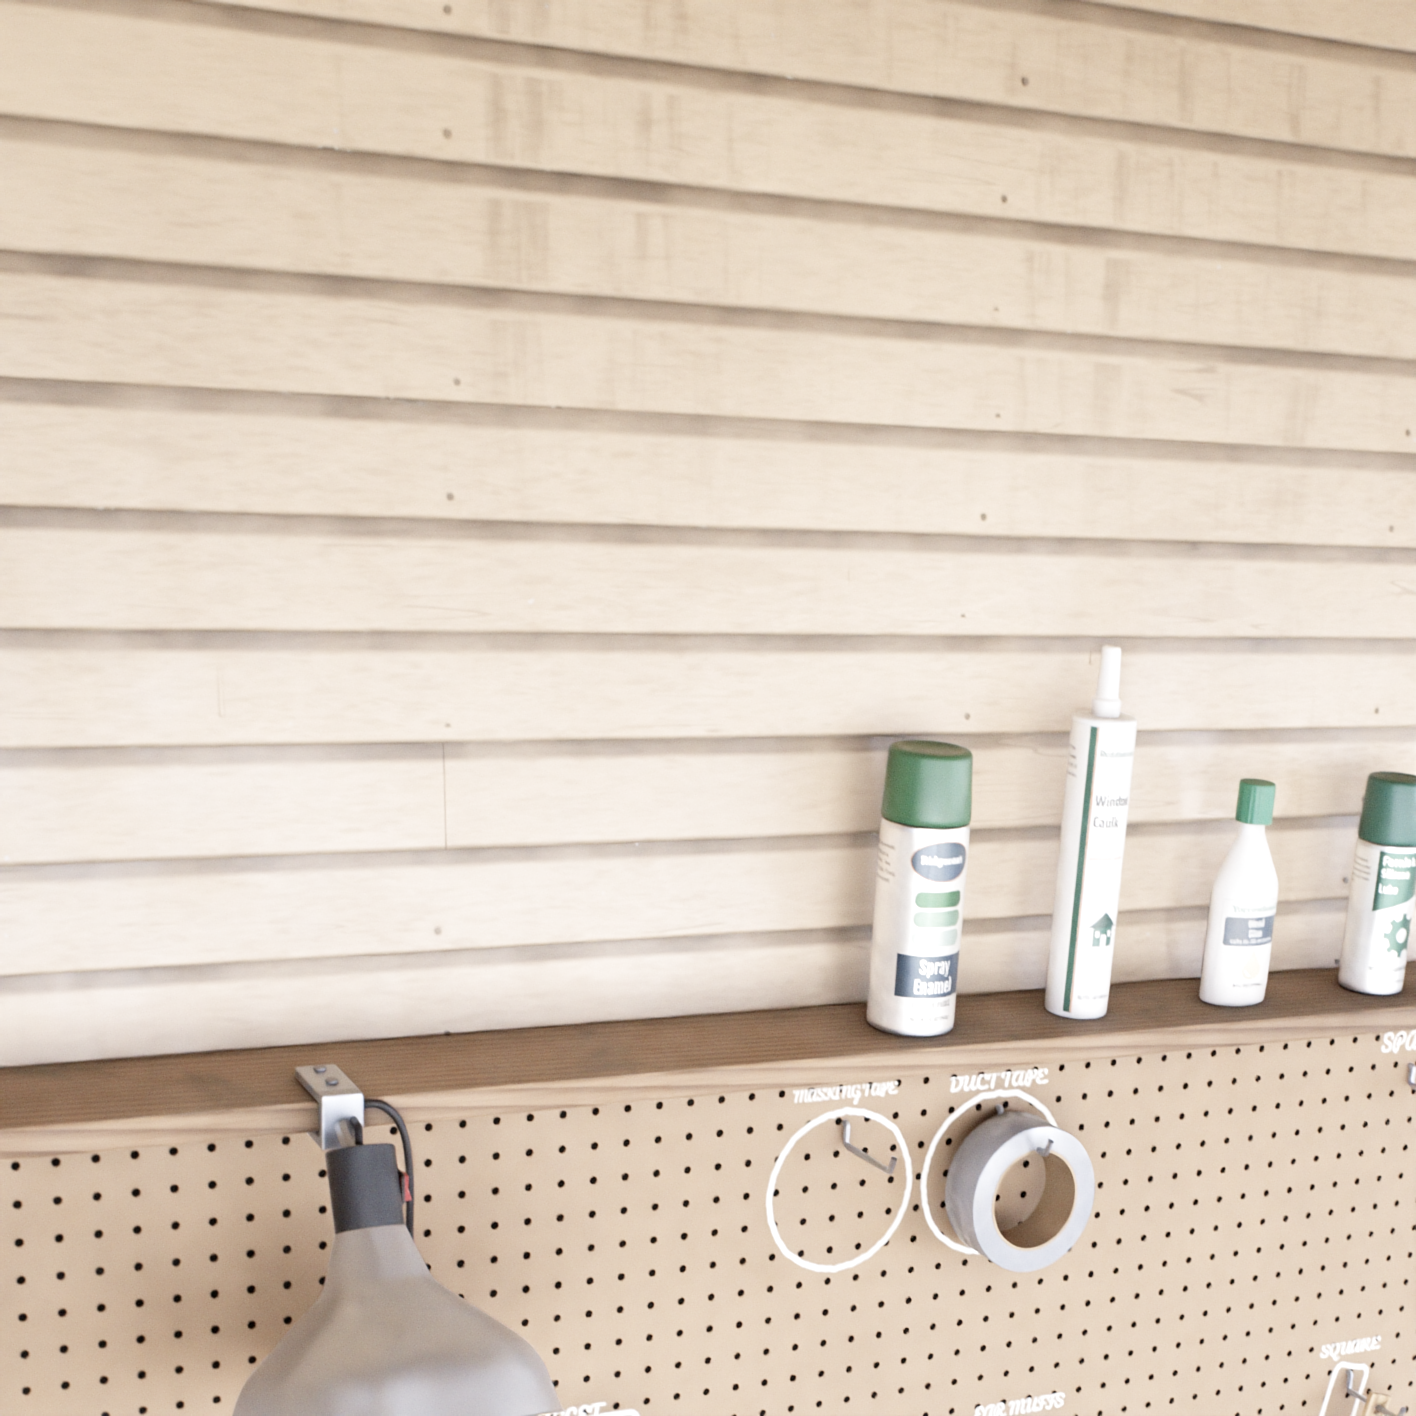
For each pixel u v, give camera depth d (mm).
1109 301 1852
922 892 1828
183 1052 1689
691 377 1711
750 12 1650
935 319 1784
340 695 1664
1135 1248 2132
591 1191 1849
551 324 1655
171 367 1541
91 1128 1550
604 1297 1885
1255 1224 2192
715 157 1669
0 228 1469
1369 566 2058
